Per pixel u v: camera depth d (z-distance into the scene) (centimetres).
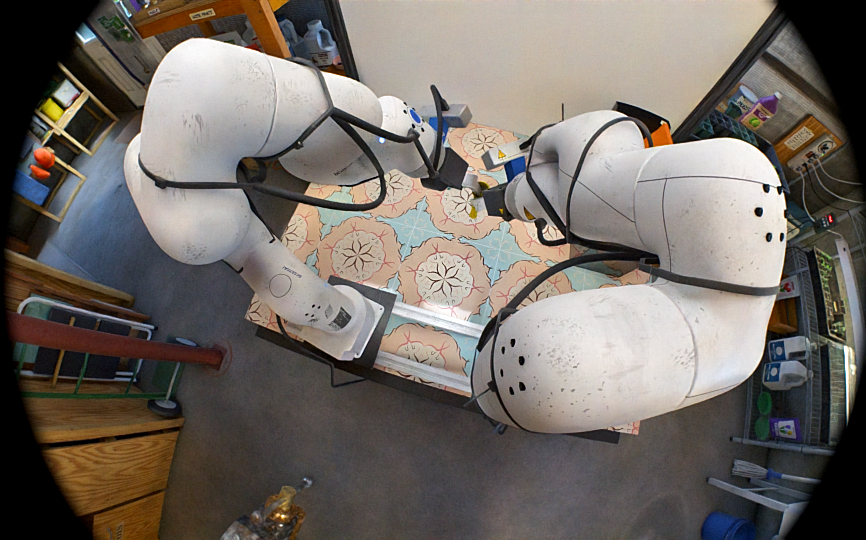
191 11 60.5
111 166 190.6
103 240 160.2
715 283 10.4
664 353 10.4
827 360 71.6
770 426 99.3
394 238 69.7
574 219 23.5
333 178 28.3
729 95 84.4
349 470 115.2
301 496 109.9
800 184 99.2
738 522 78.8
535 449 118.0
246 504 106.5
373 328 58.0
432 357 59.9
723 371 10.4
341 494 111.1
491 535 104.4
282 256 34.9
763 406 104.2
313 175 25.8
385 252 68.4
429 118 38.1
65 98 147.5
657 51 44.2
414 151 32.1
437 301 64.1
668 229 12.7
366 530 105.3
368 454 118.0
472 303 63.9
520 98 69.9
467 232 70.1
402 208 72.7
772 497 87.0
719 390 11.0
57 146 179.0
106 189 179.9
